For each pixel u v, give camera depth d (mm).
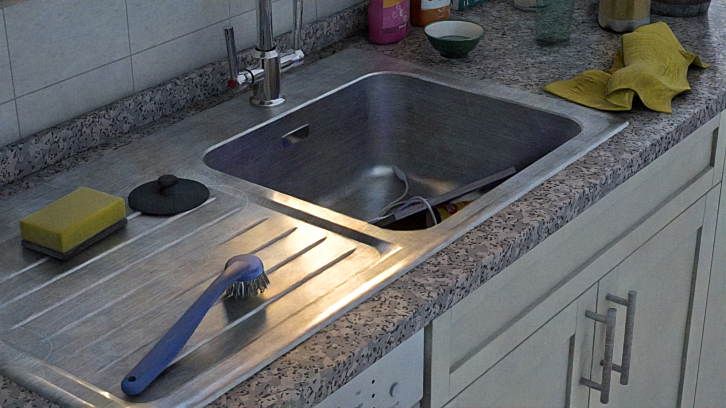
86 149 1780
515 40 2161
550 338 1729
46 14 1685
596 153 1755
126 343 1352
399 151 2084
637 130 1823
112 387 1281
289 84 1986
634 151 1760
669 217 1949
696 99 1923
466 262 1490
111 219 1560
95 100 1793
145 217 1607
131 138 1814
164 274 1477
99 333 1370
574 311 1767
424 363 1499
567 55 2095
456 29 2128
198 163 1733
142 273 1483
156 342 1353
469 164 2008
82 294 1442
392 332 1372
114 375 1300
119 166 1726
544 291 1694
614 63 2045
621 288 1876
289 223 1590
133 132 1833
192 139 1803
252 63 1889
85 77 1767
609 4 2175
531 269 1647
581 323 1796
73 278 1474
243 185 1671
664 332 2087
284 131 1893
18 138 1704
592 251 1780
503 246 1524
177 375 1299
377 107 2051
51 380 1281
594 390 1899
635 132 1817
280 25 2061
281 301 1425
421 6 2204
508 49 2123
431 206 1776
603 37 2170
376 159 2087
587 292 1784
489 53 2107
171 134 1820
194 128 1838
